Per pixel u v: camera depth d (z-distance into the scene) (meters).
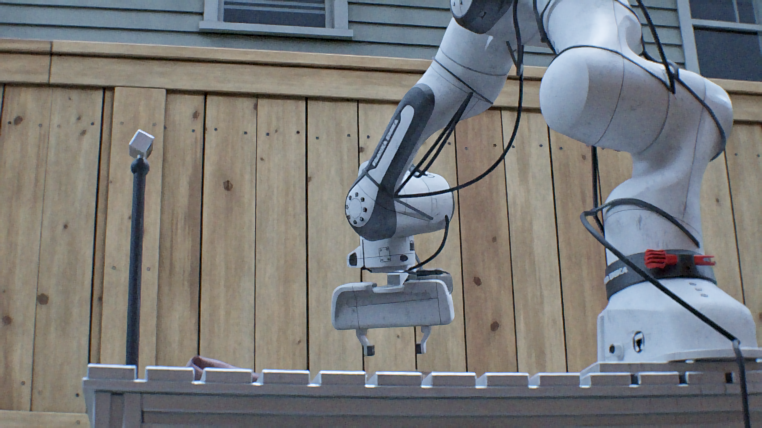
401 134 1.752
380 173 1.774
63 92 3.190
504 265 3.242
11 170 3.082
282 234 3.159
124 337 2.960
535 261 3.264
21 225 3.033
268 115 3.279
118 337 2.957
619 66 1.314
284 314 3.080
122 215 3.077
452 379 1.056
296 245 3.155
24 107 3.154
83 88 3.206
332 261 3.157
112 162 3.126
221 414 1.022
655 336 1.175
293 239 3.160
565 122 1.312
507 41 1.665
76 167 3.120
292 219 3.180
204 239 3.114
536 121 3.426
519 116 1.731
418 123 1.734
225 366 1.203
